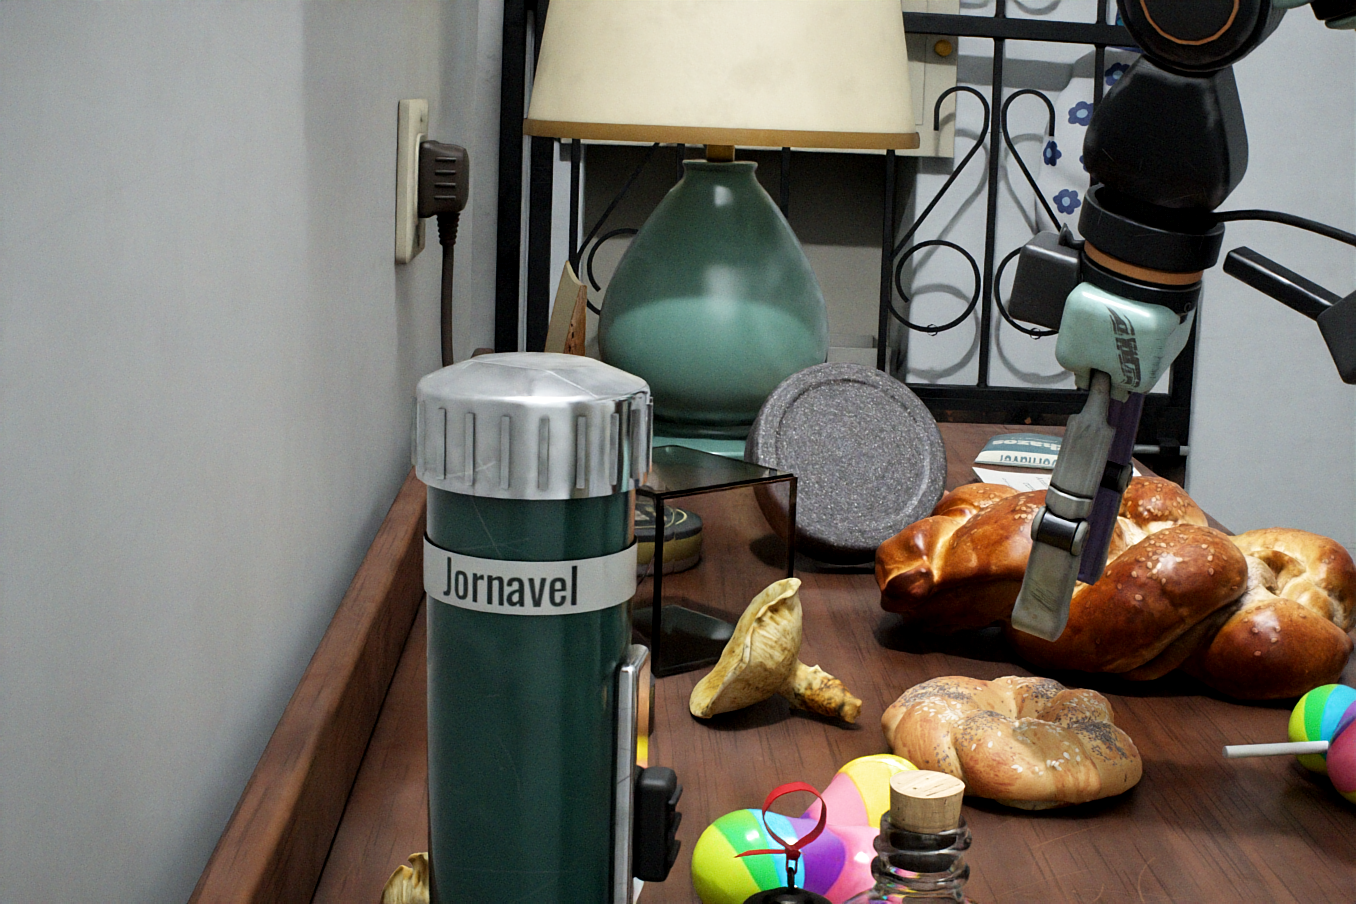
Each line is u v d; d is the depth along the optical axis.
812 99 1.109
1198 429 2.501
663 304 1.180
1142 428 2.375
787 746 0.705
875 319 2.640
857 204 2.608
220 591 0.548
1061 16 2.389
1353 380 0.545
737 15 1.096
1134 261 0.576
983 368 2.372
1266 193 2.442
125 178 0.421
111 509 0.420
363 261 0.849
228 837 0.482
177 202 0.475
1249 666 0.755
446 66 1.215
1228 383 2.490
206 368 0.520
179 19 0.464
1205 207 0.567
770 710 0.746
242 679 0.584
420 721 0.717
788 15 1.102
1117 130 0.568
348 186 0.790
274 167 0.614
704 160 1.224
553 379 0.351
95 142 0.393
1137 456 2.382
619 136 1.113
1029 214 2.438
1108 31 2.283
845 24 1.120
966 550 0.809
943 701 0.672
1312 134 2.428
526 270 2.431
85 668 0.399
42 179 0.356
